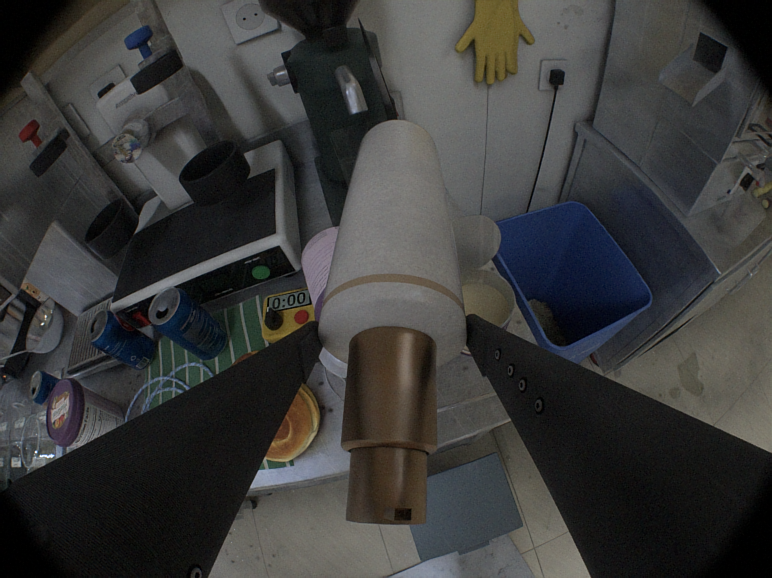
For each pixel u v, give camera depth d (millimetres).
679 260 533
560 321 1082
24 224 252
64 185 343
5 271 212
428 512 654
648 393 987
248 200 450
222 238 414
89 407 317
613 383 51
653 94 437
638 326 743
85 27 247
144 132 317
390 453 81
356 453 85
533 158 819
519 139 752
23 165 243
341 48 333
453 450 1057
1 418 413
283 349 88
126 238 365
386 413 85
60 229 336
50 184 308
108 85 336
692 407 890
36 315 501
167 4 293
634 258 698
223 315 462
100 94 338
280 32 416
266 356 81
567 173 901
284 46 441
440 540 609
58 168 326
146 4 189
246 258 402
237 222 426
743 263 463
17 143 223
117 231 348
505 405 76
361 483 77
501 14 436
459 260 331
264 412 65
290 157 626
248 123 546
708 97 304
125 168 505
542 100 656
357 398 91
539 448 53
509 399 73
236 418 53
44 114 217
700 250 448
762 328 919
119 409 391
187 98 313
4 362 424
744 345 924
